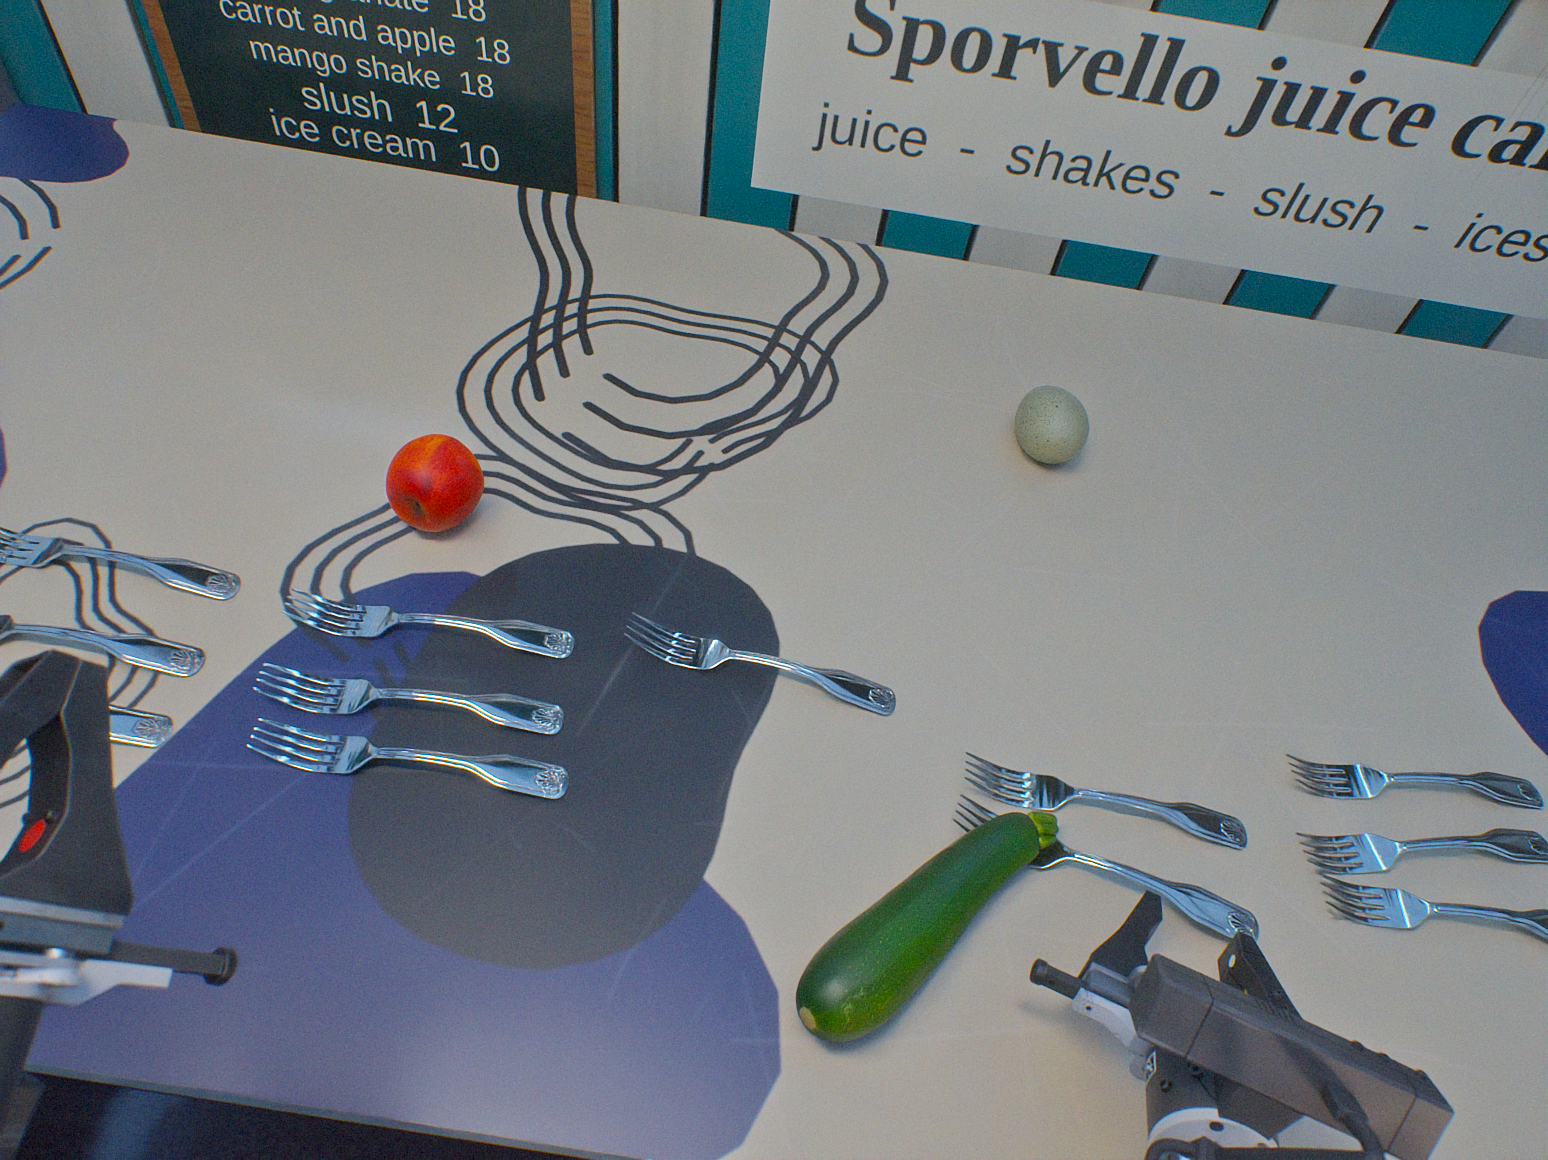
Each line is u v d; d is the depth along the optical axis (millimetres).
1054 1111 550
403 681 669
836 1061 553
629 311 936
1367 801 696
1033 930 612
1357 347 1032
